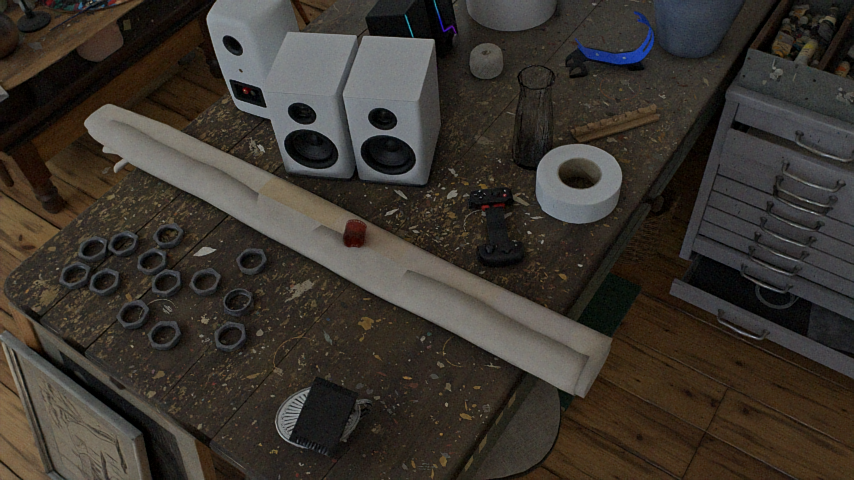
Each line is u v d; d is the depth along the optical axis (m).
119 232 1.509
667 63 1.706
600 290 2.233
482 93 1.687
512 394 1.258
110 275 1.444
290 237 1.430
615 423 1.999
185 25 2.680
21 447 2.075
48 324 1.386
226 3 1.525
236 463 1.200
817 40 1.650
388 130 1.417
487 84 1.705
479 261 1.404
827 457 1.905
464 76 1.727
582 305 1.530
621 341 2.148
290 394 1.263
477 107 1.661
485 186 1.516
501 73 1.724
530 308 1.291
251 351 1.319
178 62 3.044
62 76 2.461
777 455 1.917
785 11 1.745
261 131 1.661
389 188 1.532
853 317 1.910
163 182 1.586
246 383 1.281
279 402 1.255
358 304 1.364
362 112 1.394
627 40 1.765
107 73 2.522
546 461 1.948
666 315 2.188
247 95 1.658
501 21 1.795
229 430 1.231
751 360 2.083
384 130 1.419
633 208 1.460
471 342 1.284
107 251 1.477
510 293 1.318
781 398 2.009
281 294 1.389
